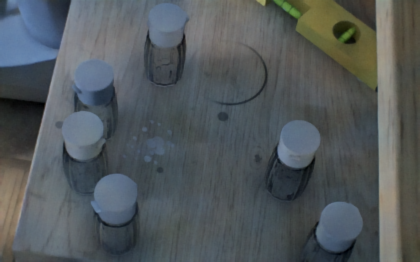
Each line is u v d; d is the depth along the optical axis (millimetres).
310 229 813
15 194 1754
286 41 934
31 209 799
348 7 969
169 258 785
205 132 862
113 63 898
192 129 863
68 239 786
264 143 861
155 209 811
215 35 930
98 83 764
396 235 263
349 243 711
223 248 795
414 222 265
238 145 857
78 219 798
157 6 818
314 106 891
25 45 1922
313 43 934
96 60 778
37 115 1867
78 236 789
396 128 284
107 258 780
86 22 925
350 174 850
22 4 1800
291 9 939
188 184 828
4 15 1964
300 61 921
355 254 803
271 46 929
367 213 828
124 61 901
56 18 1792
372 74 893
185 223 806
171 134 857
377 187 845
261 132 868
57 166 826
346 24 935
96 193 705
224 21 942
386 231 275
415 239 262
